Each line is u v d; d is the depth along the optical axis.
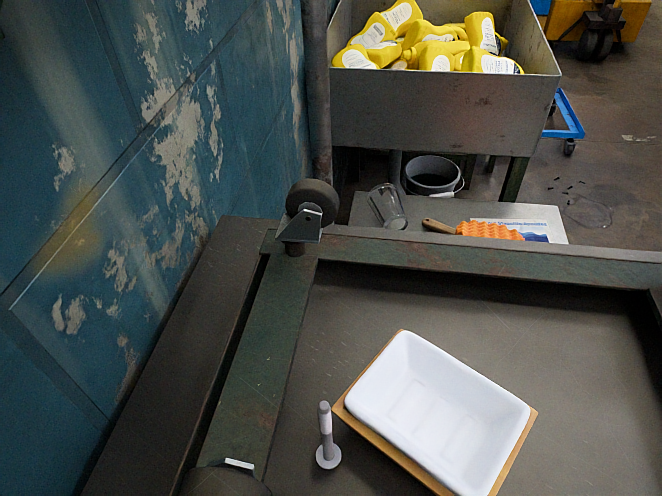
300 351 0.422
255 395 0.356
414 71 0.956
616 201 1.849
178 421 0.378
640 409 0.371
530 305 0.450
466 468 0.321
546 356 0.409
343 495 0.334
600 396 0.380
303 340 0.430
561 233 0.976
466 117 1.010
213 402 0.377
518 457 0.348
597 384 0.388
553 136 2.026
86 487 0.344
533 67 1.123
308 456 0.354
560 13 2.769
